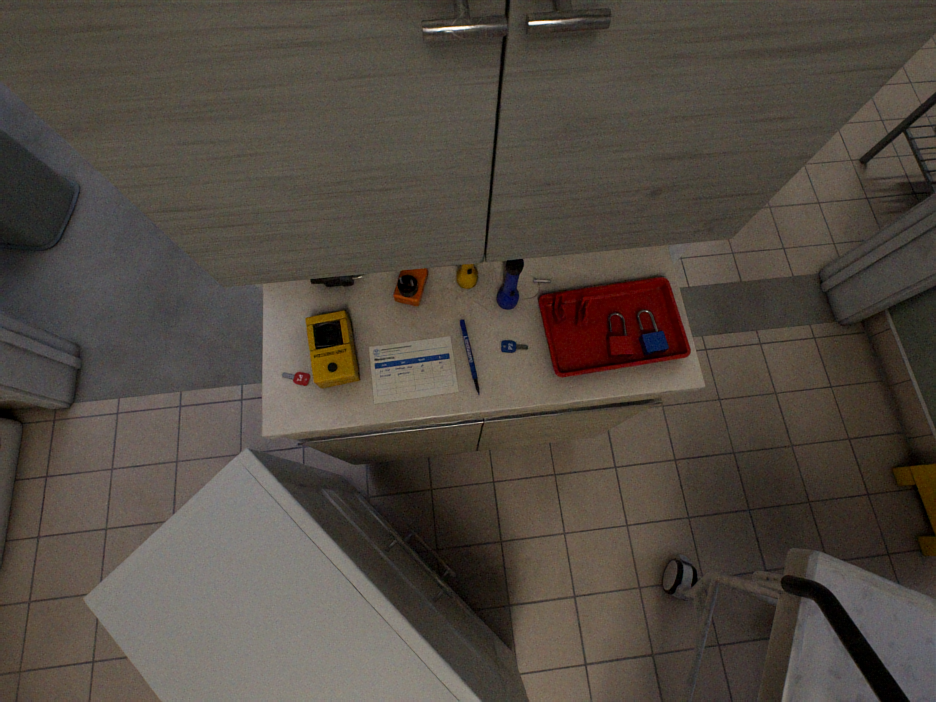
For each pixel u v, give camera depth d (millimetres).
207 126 422
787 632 854
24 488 1608
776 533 1618
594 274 943
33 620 1494
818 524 1630
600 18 328
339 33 356
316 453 1662
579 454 1681
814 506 1647
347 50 370
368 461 1494
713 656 1507
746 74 438
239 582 846
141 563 852
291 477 1008
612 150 514
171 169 465
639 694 1472
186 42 349
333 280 895
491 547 1586
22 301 1803
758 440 1710
